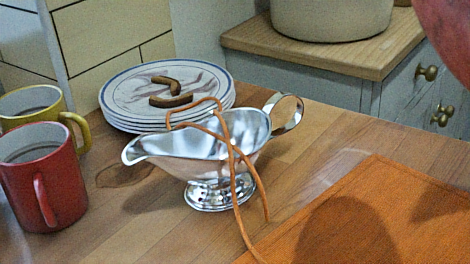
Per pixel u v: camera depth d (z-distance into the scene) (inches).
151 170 24.18
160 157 18.86
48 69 27.52
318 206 21.00
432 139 24.98
